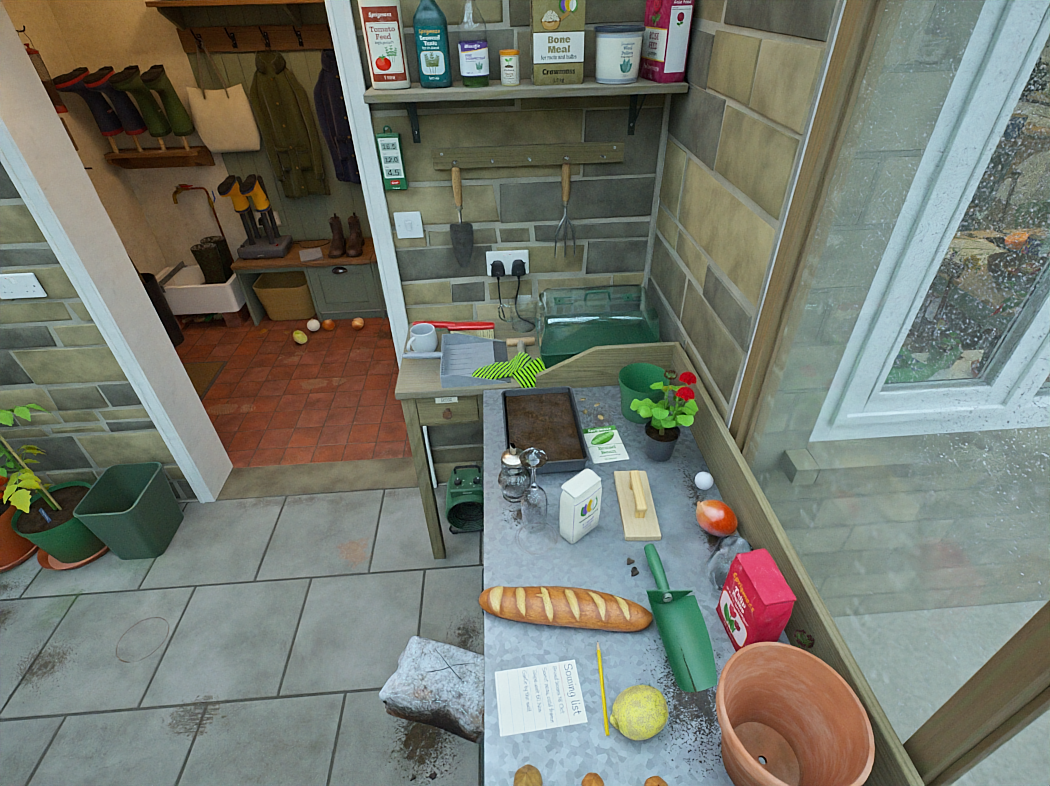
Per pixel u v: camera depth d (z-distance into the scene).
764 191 1.065
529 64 1.519
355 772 1.599
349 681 1.810
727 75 1.196
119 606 2.047
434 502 1.984
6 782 1.596
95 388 2.068
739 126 1.160
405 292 1.914
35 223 1.688
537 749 0.871
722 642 1.005
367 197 1.688
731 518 1.156
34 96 1.606
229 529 2.329
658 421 1.305
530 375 1.666
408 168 1.664
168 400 2.159
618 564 1.144
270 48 3.073
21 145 1.552
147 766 1.622
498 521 1.242
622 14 1.466
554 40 1.371
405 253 1.833
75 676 1.840
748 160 1.121
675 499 1.284
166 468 2.338
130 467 2.232
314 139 3.296
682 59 1.394
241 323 3.711
